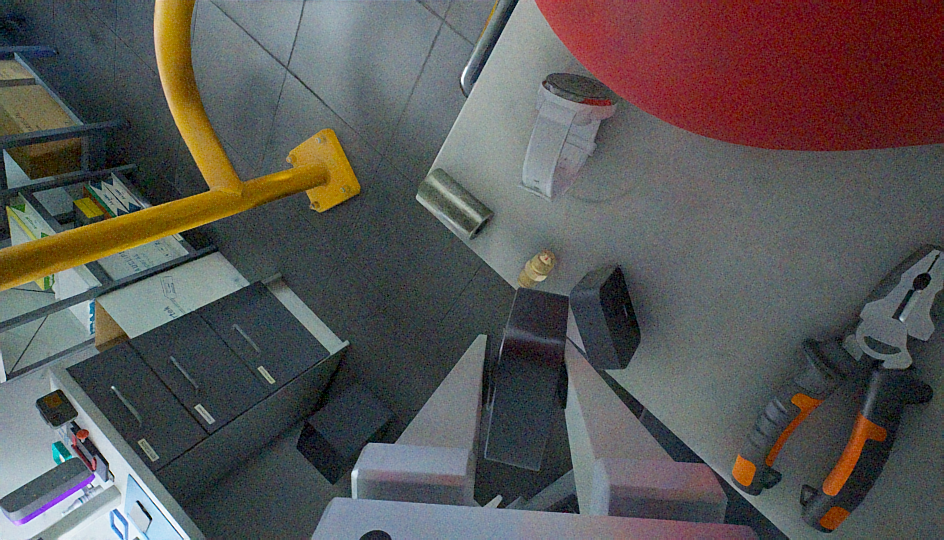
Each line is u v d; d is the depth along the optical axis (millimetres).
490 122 371
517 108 356
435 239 1590
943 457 297
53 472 1583
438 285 1655
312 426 1983
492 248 411
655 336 364
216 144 1408
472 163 392
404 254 1684
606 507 107
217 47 1794
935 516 311
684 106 59
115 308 1896
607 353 333
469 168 395
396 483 108
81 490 1774
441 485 108
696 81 52
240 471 2019
